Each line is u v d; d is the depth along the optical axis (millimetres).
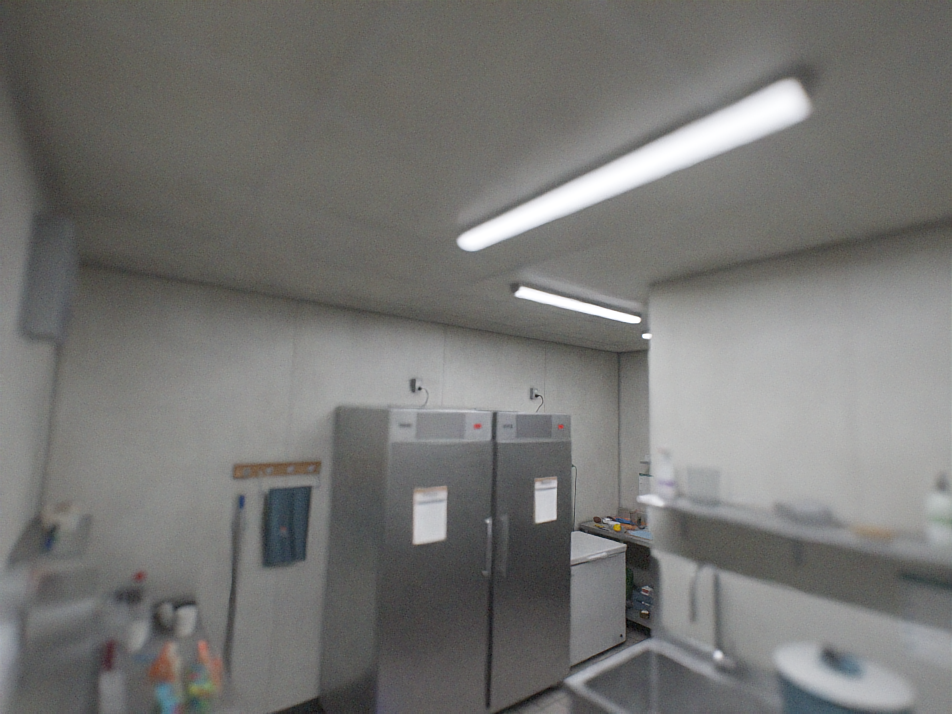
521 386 4395
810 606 1857
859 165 1313
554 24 870
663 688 2180
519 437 3254
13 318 1341
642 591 4373
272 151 1341
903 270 1730
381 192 1576
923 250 1691
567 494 3499
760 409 2069
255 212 1775
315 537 3127
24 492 1879
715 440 2210
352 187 1546
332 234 1978
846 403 1826
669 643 2270
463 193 1564
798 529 1722
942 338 1630
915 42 883
